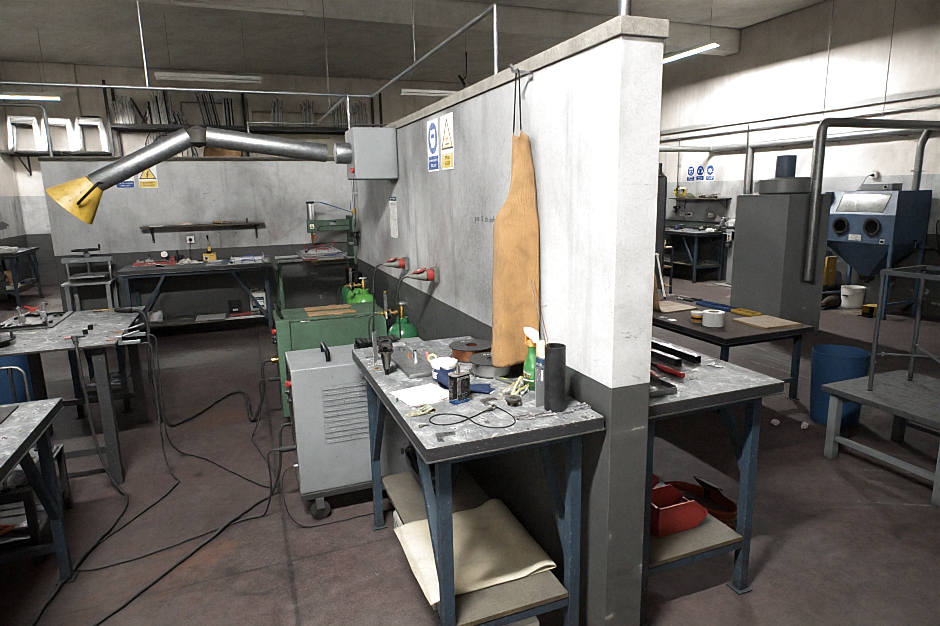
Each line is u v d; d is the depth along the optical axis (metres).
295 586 2.476
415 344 2.844
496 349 2.254
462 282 3.046
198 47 9.872
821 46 8.184
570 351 2.075
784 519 2.893
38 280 9.904
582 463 2.067
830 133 8.176
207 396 4.856
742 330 4.296
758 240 6.538
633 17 1.648
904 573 2.475
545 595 2.021
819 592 2.371
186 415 4.443
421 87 13.256
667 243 11.511
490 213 2.626
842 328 6.672
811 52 8.332
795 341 4.427
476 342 2.640
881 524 2.834
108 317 3.902
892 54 7.325
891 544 2.676
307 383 2.842
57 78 10.766
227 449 3.831
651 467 2.096
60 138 10.940
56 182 6.533
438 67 11.869
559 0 7.820
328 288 7.828
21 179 10.882
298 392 2.834
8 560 2.449
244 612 2.328
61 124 10.705
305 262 7.661
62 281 6.717
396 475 2.902
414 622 2.254
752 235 6.608
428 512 1.938
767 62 9.022
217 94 11.805
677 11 8.424
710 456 3.584
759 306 6.606
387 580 2.502
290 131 12.358
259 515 3.013
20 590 2.488
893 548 2.646
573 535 1.995
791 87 8.676
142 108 11.380
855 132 7.734
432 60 11.225
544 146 2.117
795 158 6.396
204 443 3.932
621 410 1.888
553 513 2.312
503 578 2.104
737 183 9.771
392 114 13.127
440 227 3.300
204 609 2.350
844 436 3.827
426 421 1.886
